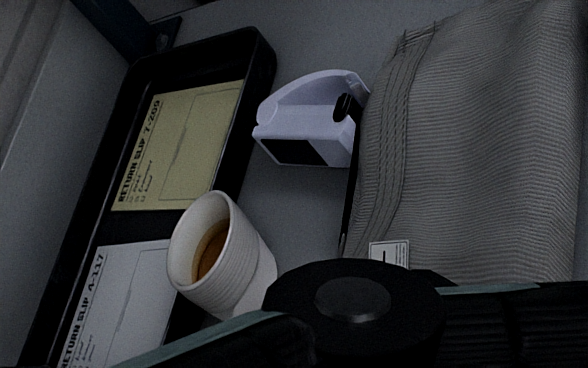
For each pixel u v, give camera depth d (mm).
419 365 88
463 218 493
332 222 607
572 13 504
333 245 596
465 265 466
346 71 608
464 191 509
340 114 590
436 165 530
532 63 493
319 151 615
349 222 558
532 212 460
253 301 599
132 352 680
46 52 833
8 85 818
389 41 653
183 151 759
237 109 688
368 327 90
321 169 639
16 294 790
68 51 845
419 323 90
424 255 486
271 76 721
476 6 573
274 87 723
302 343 86
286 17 758
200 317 648
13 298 787
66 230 834
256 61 708
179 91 808
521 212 462
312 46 714
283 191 656
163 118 806
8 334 782
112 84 884
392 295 96
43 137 819
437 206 513
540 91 485
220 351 84
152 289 699
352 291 96
